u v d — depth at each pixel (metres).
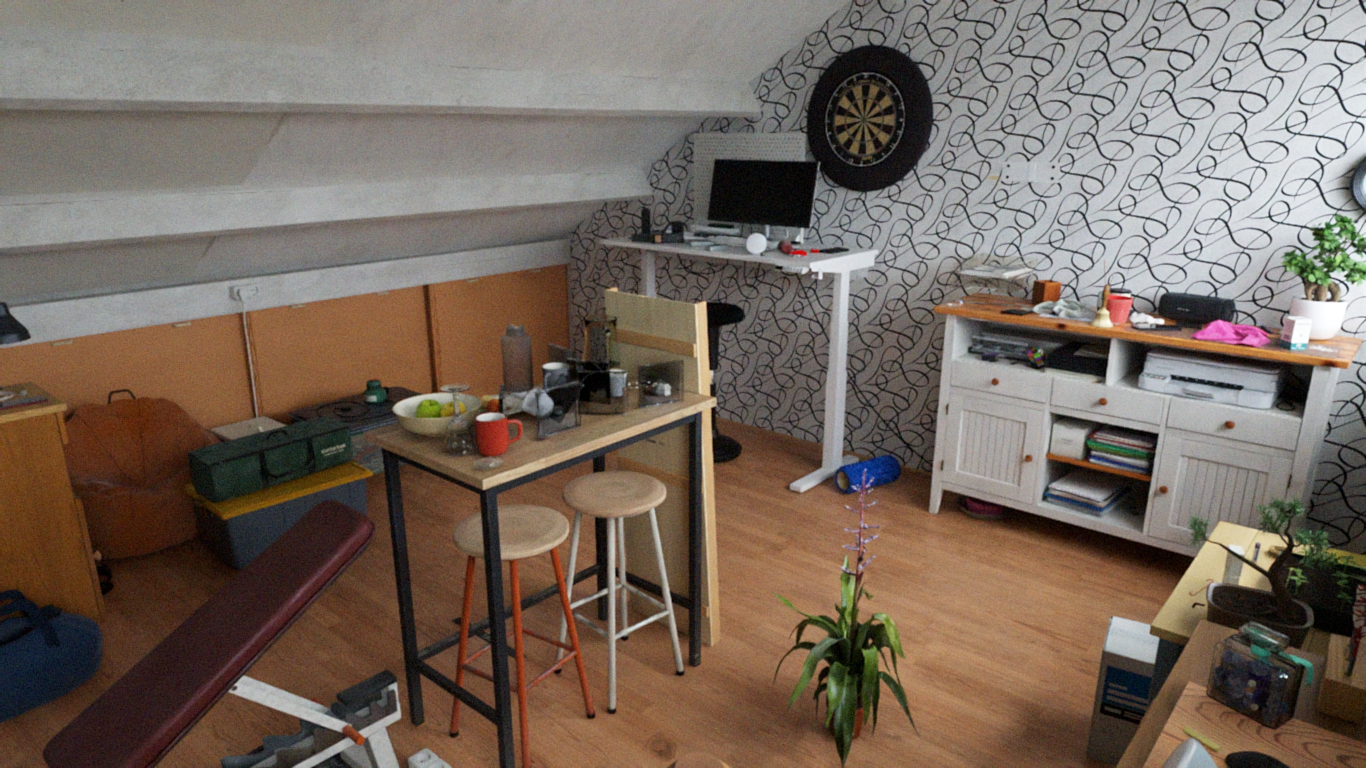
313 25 2.797
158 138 3.036
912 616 3.196
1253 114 3.289
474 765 2.453
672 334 2.695
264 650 1.864
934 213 4.193
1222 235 3.440
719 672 2.870
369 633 3.096
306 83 2.910
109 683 2.820
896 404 4.556
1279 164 3.270
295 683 2.818
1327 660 1.342
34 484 2.801
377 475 4.507
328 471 3.736
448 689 2.438
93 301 3.889
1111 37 3.541
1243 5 3.236
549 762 2.464
